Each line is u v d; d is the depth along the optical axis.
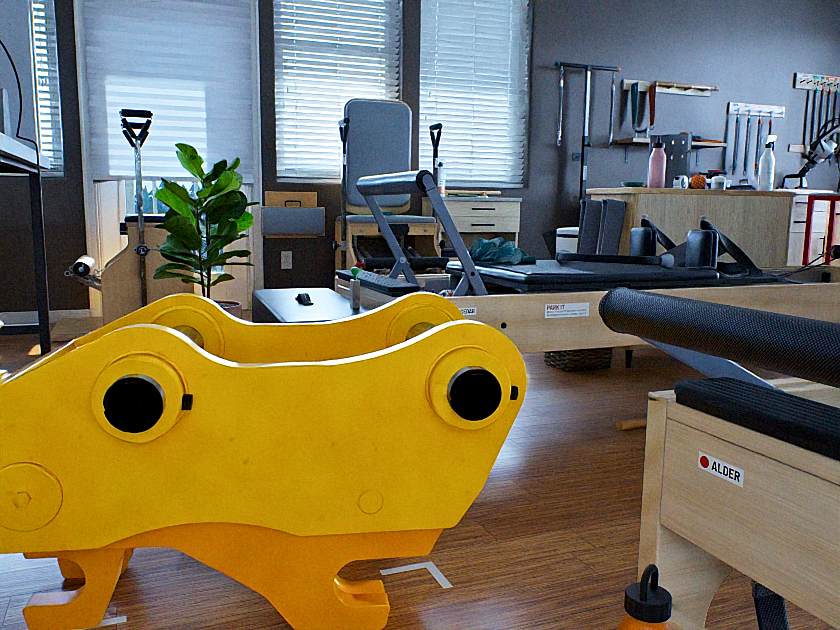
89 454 1.058
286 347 1.475
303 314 1.894
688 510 0.901
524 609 1.276
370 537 1.179
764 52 5.984
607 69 5.351
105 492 1.070
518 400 1.151
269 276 4.765
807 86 6.174
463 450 1.149
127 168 4.345
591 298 2.134
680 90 5.713
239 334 1.456
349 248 4.405
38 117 2.836
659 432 0.945
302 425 1.102
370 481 1.132
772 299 2.394
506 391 1.103
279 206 4.662
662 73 5.651
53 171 4.280
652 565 0.845
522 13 5.219
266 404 1.088
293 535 1.158
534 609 1.276
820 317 2.486
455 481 1.154
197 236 3.041
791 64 6.105
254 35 4.508
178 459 1.080
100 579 1.194
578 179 5.512
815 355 0.582
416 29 4.889
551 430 2.316
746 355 0.654
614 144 5.584
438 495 1.153
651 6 5.530
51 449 1.049
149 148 4.373
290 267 4.802
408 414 1.126
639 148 5.672
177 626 1.212
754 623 1.240
